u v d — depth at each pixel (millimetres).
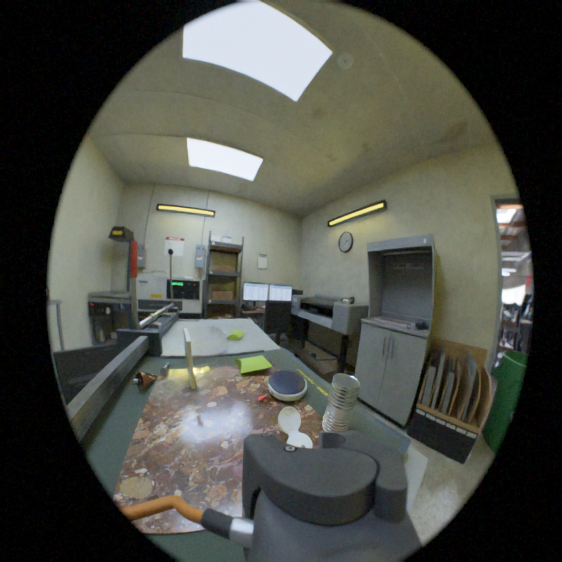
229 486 106
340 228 2532
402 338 1097
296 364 452
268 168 1947
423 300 1278
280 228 3340
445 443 548
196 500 76
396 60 325
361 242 2134
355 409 257
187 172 1775
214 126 1119
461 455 384
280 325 2074
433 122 609
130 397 158
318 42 384
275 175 2112
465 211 770
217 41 312
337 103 879
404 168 1361
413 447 739
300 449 62
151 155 1169
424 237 931
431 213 1146
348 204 2338
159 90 478
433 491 331
